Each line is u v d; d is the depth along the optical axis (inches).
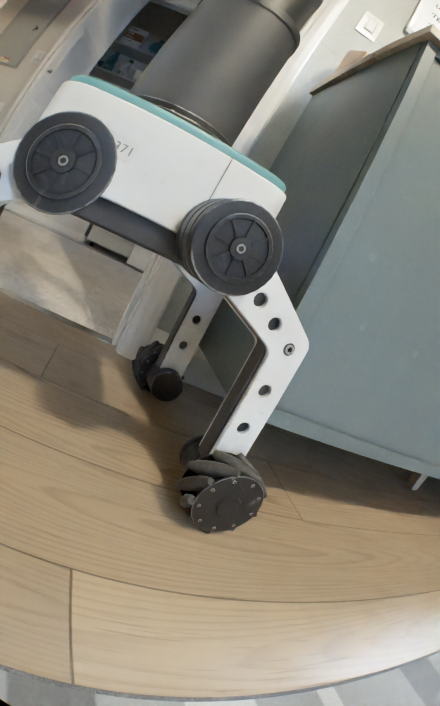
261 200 15.99
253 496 16.63
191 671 8.52
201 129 14.60
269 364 16.96
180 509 17.61
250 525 19.06
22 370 21.69
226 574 14.37
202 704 7.07
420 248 19.33
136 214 14.63
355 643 12.21
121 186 13.72
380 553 21.45
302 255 19.73
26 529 11.05
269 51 15.00
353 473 34.84
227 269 13.47
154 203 14.45
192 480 15.95
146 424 24.54
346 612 14.39
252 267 13.79
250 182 15.53
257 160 32.85
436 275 20.14
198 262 13.07
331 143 22.33
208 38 13.79
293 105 31.90
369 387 21.01
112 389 26.76
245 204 12.94
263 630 11.69
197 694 7.60
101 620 9.10
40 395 20.38
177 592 12.08
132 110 12.71
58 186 10.41
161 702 6.66
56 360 25.92
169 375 26.64
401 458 23.29
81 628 8.36
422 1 29.42
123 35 105.17
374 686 9.31
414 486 37.64
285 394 19.66
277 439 34.27
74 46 65.90
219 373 23.25
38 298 36.56
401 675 10.10
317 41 29.48
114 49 110.35
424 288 20.14
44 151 9.76
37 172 9.93
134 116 12.84
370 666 10.78
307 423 20.23
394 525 26.77
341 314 19.16
